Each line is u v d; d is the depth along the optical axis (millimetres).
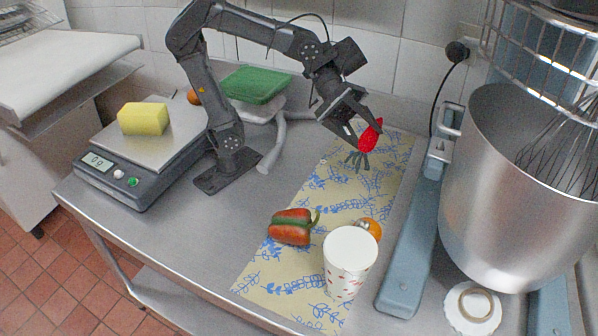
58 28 1274
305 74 767
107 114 1839
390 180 862
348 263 516
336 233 561
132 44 1053
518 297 588
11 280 1300
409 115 994
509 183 389
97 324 1197
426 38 873
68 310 1224
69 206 781
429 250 637
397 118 1018
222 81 1046
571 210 340
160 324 1235
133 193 728
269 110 1057
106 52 975
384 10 879
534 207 370
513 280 453
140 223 746
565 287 539
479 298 582
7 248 1437
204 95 711
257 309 599
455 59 496
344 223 756
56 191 814
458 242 512
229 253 694
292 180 862
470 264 503
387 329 565
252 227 748
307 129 1029
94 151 844
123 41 1034
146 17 1265
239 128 777
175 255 684
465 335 537
